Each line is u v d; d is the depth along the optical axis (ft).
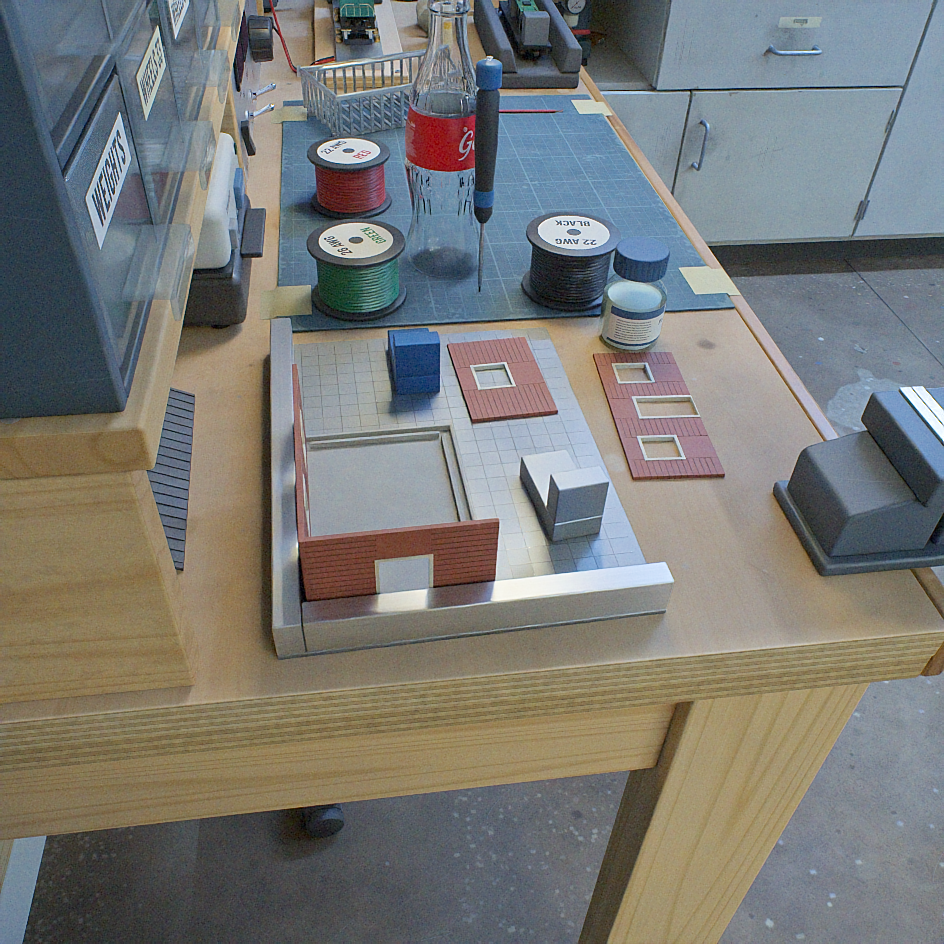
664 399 1.649
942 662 1.323
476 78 1.606
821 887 3.512
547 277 1.848
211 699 1.144
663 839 1.665
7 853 3.161
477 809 3.712
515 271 1.983
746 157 6.421
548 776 1.512
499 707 1.247
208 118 1.464
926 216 6.969
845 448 1.363
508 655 1.210
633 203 2.262
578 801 3.752
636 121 6.128
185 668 1.128
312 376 1.660
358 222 1.854
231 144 1.846
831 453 1.363
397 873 3.503
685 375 1.716
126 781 1.343
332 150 2.128
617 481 1.481
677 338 1.812
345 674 1.179
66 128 0.760
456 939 3.326
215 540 1.353
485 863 3.543
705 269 2.014
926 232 7.071
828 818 3.729
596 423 1.596
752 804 1.614
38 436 0.854
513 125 2.635
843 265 7.346
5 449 0.858
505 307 1.868
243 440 1.531
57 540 0.948
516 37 2.962
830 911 3.444
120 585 1.008
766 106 6.181
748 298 6.901
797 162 6.503
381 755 1.392
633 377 1.705
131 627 1.060
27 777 1.299
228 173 1.753
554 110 2.717
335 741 1.346
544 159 2.454
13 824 1.382
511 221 2.166
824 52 5.979
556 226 1.865
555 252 1.783
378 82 2.849
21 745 1.148
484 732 1.387
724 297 1.926
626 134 2.628
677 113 6.128
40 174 0.708
